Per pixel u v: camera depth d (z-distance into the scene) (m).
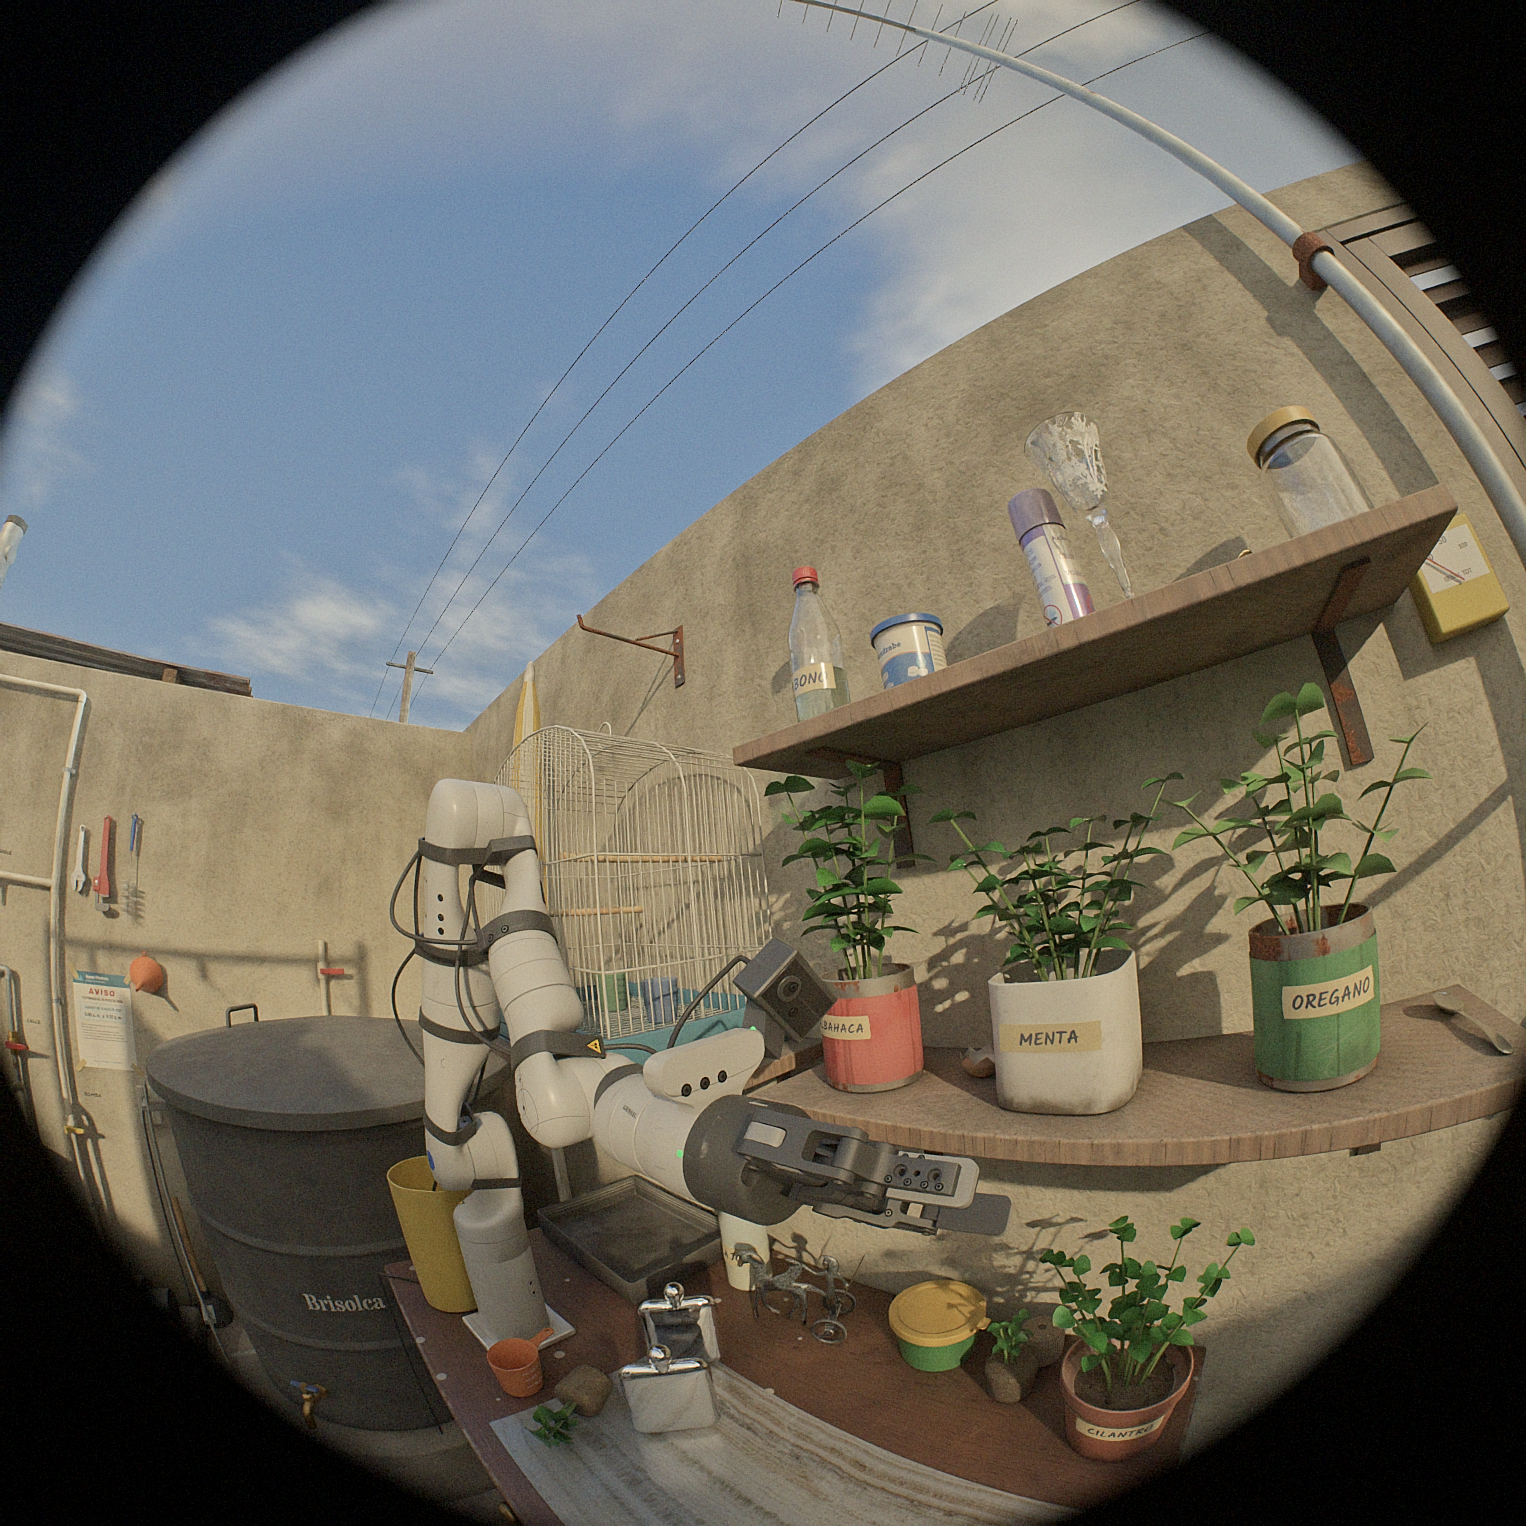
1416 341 0.223
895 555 0.711
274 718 1.415
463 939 0.481
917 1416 0.278
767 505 0.912
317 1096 0.639
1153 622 0.324
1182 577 0.449
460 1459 0.382
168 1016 0.899
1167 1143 0.235
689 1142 0.258
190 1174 0.476
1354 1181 0.215
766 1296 0.529
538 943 0.443
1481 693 0.220
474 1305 0.443
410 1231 0.455
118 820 0.929
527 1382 0.310
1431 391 0.205
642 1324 0.399
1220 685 0.416
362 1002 1.402
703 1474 0.219
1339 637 0.331
